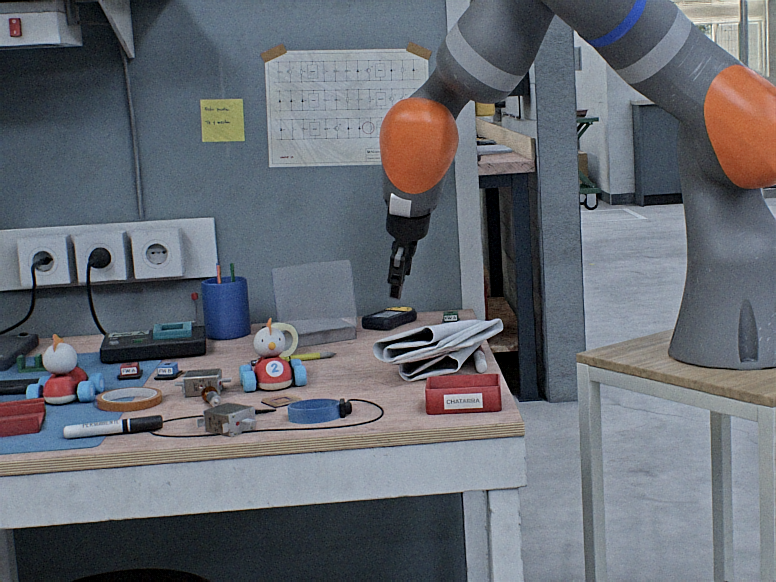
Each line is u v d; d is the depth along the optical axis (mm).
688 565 2894
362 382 1733
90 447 1483
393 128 1877
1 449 1491
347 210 2189
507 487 1511
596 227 9090
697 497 3343
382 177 1977
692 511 3241
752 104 1782
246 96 2143
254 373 1709
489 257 5397
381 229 2199
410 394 1654
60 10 1881
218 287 2059
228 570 2267
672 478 3507
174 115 2137
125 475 1465
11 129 2116
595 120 10074
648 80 1798
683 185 1951
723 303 1870
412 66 2160
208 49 2126
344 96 2157
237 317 2076
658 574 2852
